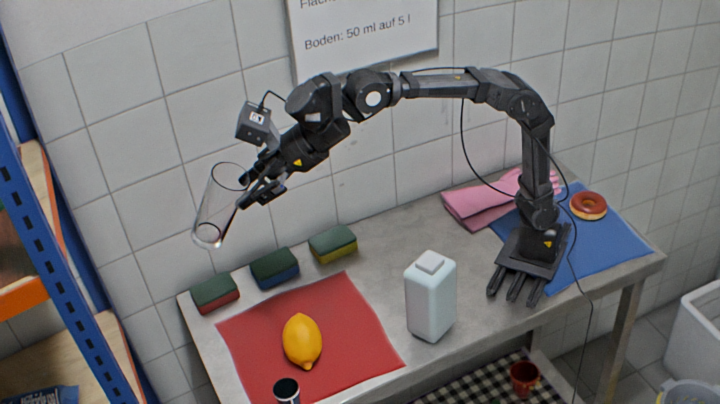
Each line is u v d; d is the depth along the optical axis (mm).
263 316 1398
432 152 1564
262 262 1448
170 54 1049
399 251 1531
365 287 1461
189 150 1208
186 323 1423
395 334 1388
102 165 1116
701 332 2286
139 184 1192
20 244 830
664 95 1854
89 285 1266
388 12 1220
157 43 1020
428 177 1614
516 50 1474
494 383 2218
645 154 2002
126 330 1405
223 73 1137
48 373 1225
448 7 1299
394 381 1331
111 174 1140
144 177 1188
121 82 1030
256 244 1464
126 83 1037
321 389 1298
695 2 1643
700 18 1697
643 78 1759
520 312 1441
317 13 1141
